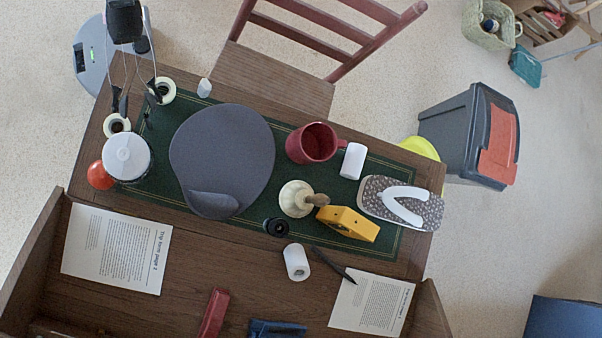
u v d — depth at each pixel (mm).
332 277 837
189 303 728
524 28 2135
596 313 1644
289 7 934
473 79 2042
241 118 790
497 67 2129
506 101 1510
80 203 672
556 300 1936
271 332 710
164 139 739
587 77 2548
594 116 2535
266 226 749
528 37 2210
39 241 558
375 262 876
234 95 796
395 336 881
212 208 747
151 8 1475
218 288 743
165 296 713
